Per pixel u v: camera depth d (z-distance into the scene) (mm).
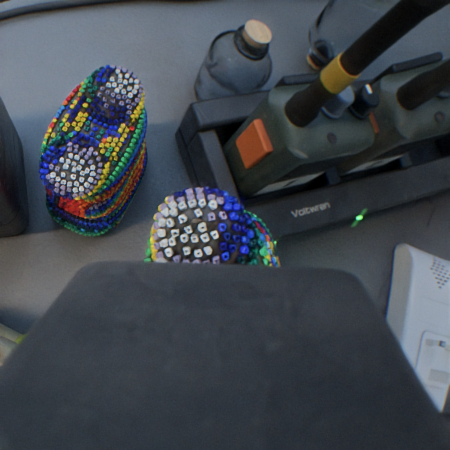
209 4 299
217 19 299
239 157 235
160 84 306
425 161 260
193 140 263
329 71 123
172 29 304
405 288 263
